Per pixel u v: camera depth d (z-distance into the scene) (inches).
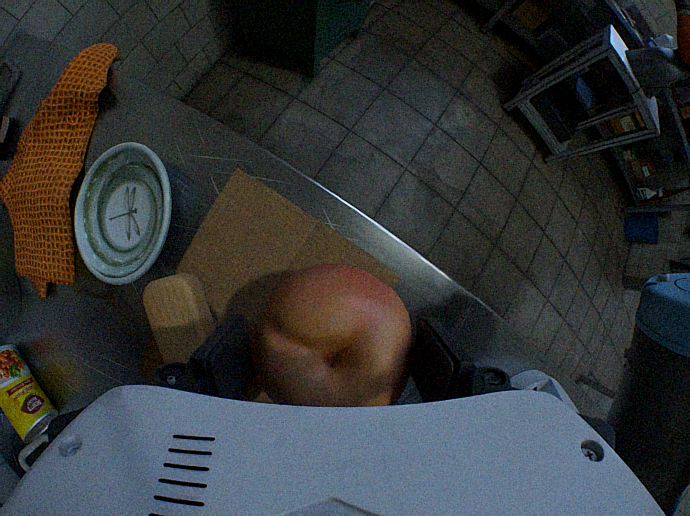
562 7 25.92
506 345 7.21
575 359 52.24
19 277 4.69
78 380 5.46
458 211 43.28
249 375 4.00
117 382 5.73
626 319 57.05
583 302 50.47
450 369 2.78
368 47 38.64
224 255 5.79
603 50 14.05
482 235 44.11
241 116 37.32
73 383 5.42
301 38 27.79
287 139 38.68
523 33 34.27
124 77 4.94
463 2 39.69
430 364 3.45
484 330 7.02
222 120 36.94
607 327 54.26
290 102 38.26
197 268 5.73
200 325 4.59
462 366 2.68
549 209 46.14
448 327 6.84
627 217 51.13
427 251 42.94
